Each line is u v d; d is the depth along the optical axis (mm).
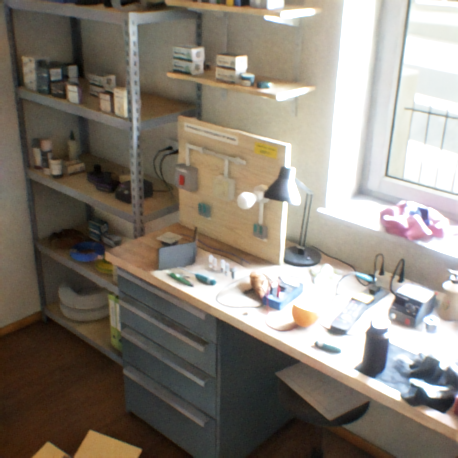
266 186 2418
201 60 2542
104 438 2510
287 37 2431
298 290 2273
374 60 2485
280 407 2830
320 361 1945
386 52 2422
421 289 2178
